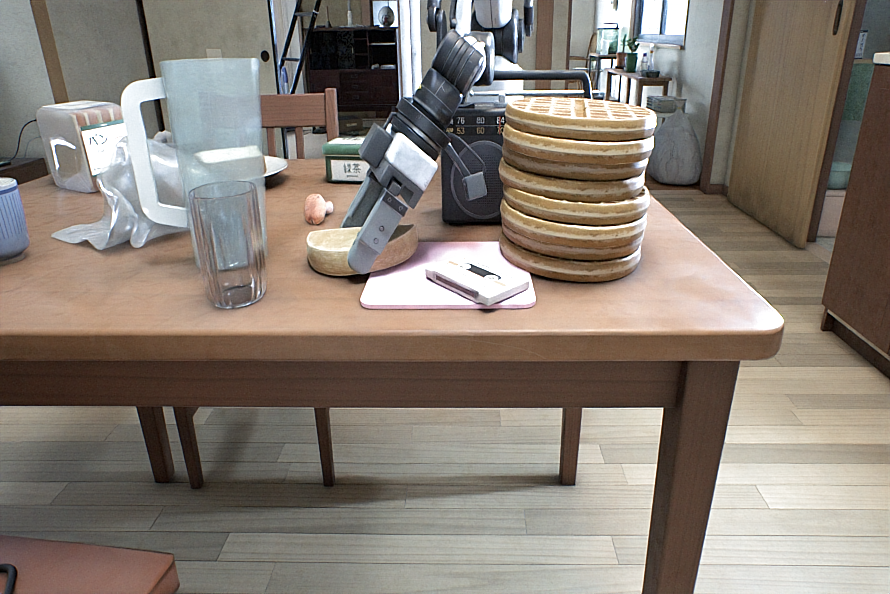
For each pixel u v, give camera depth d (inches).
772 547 47.83
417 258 26.07
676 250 27.13
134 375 23.40
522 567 46.52
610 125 21.86
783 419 63.38
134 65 136.25
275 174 39.06
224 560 47.51
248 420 64.72
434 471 56.90
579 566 46.50
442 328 20.40
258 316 21.44
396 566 46.80
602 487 54.51
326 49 248.04
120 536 49.94
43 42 107.39
